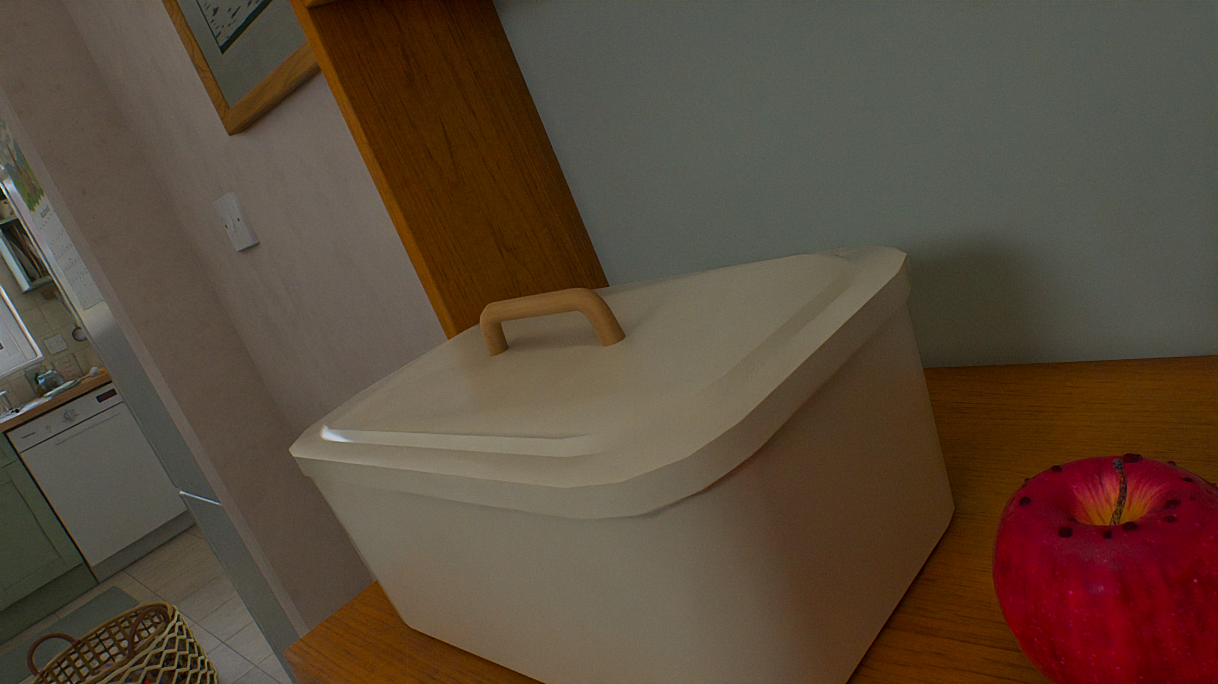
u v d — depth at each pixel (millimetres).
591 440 291
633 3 576
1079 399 443
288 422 1528
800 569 297
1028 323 491
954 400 497
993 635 314
